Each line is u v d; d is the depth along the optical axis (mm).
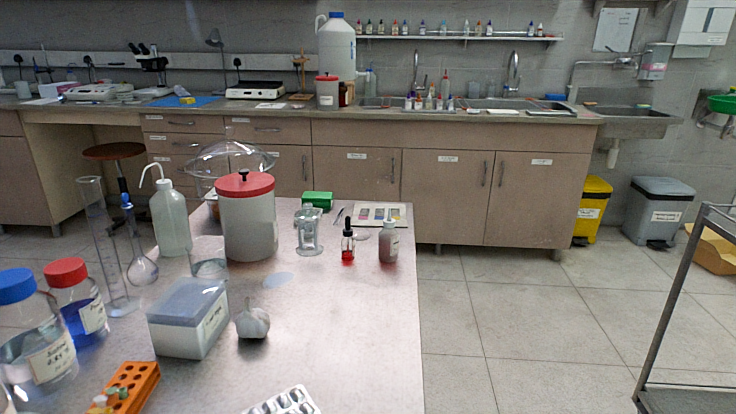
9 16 2843
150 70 2673
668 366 1816
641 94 2718
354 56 2459
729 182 2905
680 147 2837
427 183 2449
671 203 2655
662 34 2577
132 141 3114
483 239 2576
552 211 2456
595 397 1662
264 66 2796
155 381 623
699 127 2771
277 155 2452
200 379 631
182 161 2516
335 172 2467
